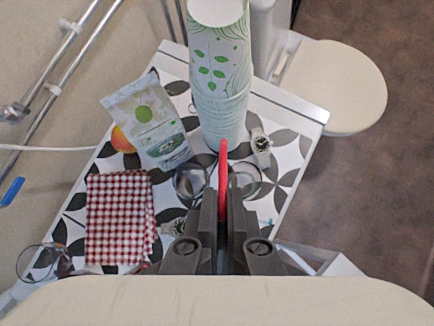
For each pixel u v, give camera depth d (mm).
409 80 1485
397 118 1438
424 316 57
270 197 524
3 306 551
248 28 252
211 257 110
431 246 1287
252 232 116
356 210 1341
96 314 56
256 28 777
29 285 507
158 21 711
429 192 1344
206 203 123
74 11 458
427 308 59
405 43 1539
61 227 527
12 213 534
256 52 864
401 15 1582
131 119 323
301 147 544
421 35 1546
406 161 1384
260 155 504
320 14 1605
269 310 57
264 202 522
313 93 1009
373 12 1596
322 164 1400
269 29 795
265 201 523
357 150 1408
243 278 66
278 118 562
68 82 522
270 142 504
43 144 533
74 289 63
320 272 571
